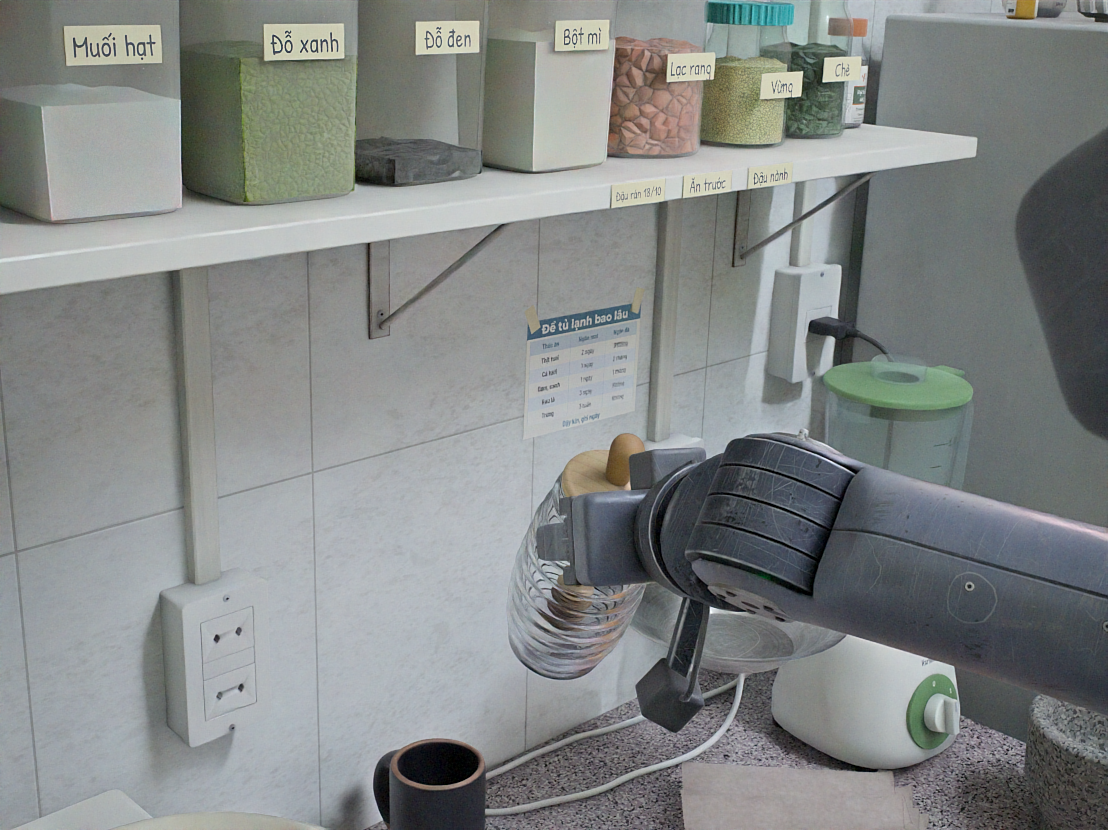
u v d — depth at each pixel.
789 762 1.419
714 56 1.112
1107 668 0.517
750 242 1.488
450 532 1.280
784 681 1.451
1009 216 1.436
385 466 1.206
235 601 1.083
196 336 1.031
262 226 0.799
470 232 1.210
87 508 1.017
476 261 1.223
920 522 0.563
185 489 1.067
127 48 0.775
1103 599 0.519
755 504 0.597
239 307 1.066
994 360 1.479
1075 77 1.359
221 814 0.846
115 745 1.083
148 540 1.059
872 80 1.572
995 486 1.507
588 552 0.710
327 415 1.149
